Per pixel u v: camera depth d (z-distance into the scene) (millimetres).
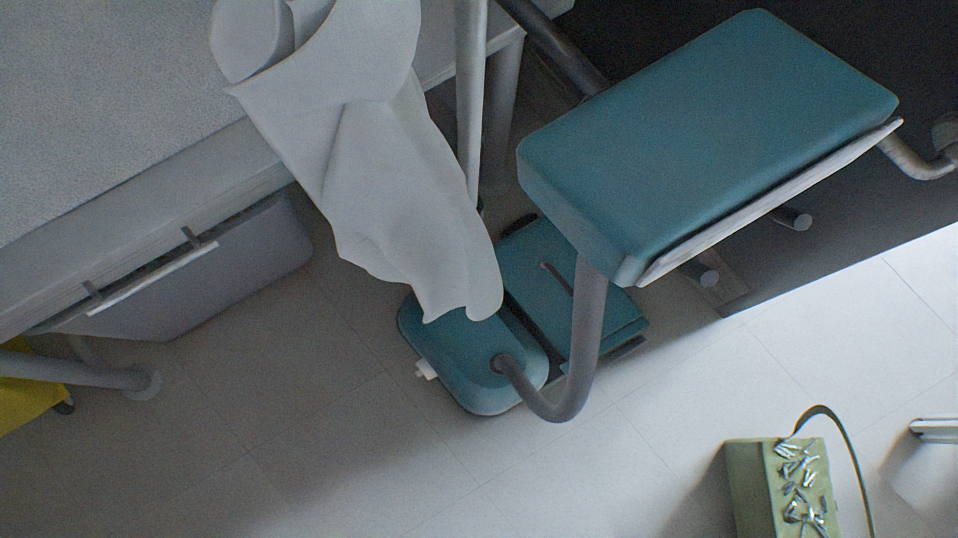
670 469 1856
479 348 1658
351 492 1846
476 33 578
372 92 469
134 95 1077
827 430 1872
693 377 1892
